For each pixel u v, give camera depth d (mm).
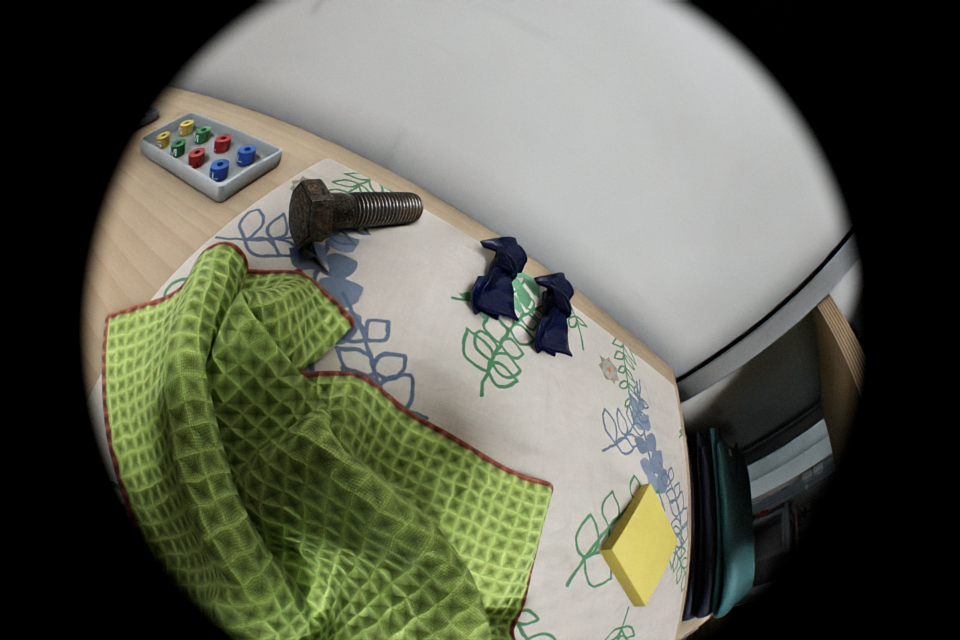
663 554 160
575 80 178
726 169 185
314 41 162
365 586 73
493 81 193
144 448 58
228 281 97
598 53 153
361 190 219
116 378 60
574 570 137
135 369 70
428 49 176
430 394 160
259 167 160
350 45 171
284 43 157
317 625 64
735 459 412
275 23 133
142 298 86
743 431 465
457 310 203
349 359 145
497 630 94
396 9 143
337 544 76
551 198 262
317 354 132
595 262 298
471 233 265
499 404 180
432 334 182
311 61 180
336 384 124
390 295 180
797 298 220
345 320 150
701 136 174
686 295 295
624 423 236
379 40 168
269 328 101
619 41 138
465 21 152
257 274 135
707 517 293
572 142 219
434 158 254
